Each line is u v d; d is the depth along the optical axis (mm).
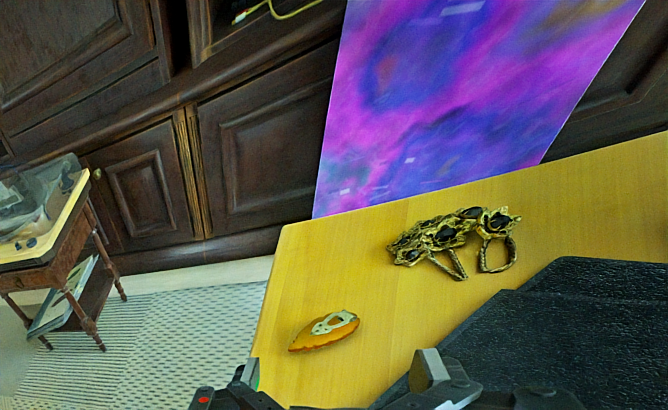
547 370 200
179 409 1143
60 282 1136
